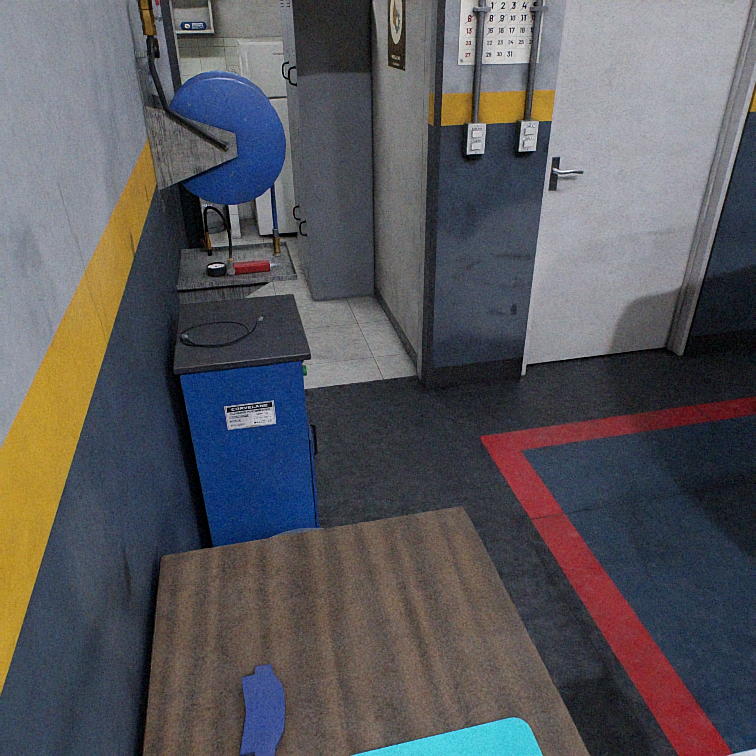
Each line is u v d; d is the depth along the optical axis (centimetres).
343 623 94.9
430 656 90.0
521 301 309.4
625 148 293.6
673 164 303.2
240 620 95.5
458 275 294.6
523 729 80.5
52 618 57.3
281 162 184.4
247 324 165.9
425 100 264.6
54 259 71.6
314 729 81.0
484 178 274.3
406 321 351.5
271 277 199.8
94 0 116.7
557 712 82.7
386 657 89.9
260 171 184.3
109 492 83.1
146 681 90.7
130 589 88.0
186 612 96.8
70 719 58.7
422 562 105.2
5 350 54.2
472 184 274.4
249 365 150.0
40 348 63.2
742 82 285.4
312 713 82.8
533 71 253.5
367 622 95.0
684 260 332.1
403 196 325.4
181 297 198.5
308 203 387.8
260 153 181.9
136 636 88.1
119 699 75.7
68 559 63.7
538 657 89.7
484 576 102.5
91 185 95.1
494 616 95.8
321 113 364.0
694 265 330.1
